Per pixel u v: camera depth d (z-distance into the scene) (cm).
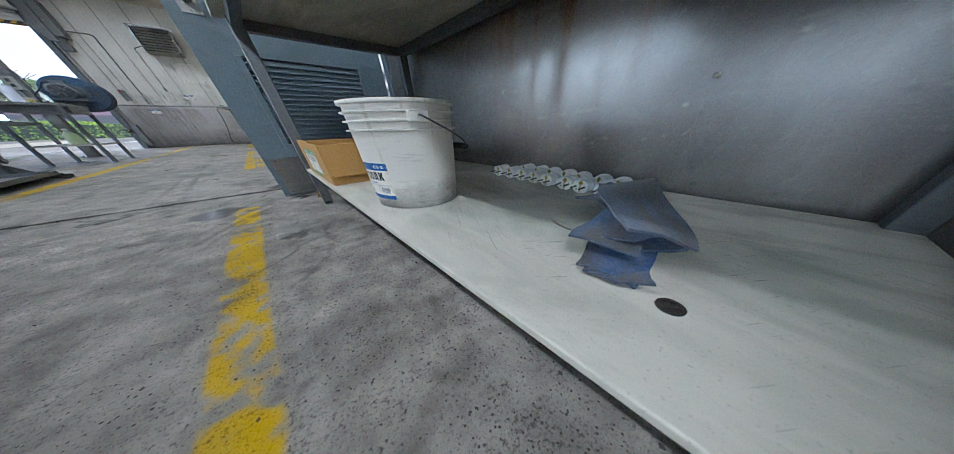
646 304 22.7
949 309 21.2
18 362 38.4
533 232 38.2
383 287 54.3
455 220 43.7
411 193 48.1
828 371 16.3
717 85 46.0
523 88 76.2
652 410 14.4
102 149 290.1
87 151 371.2
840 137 38.8
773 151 44.6
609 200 32.8
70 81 346.6
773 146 44.3
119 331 44.0
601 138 65.8
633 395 15.2
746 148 46.9
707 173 52.9
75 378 35.7
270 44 100.4
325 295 52.1
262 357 38.3
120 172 221.7
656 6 47.1
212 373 36.0
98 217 104.1
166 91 541.7
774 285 24.8
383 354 38.3
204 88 576.0
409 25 82.8
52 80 327.1
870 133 36.8
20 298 53.5
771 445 12.7
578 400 31.3
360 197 59.5
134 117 530.9
